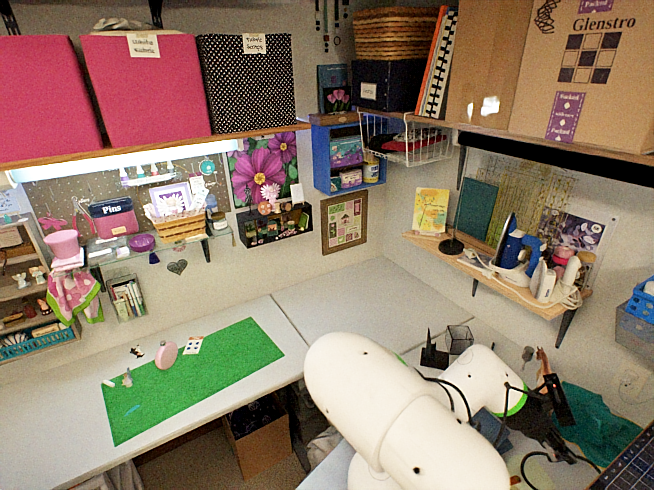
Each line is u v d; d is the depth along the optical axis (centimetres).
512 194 124.7
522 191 121.2
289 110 113.5
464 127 100.7
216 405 118.1
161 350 127.5
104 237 119.2
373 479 71.3
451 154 137.7
